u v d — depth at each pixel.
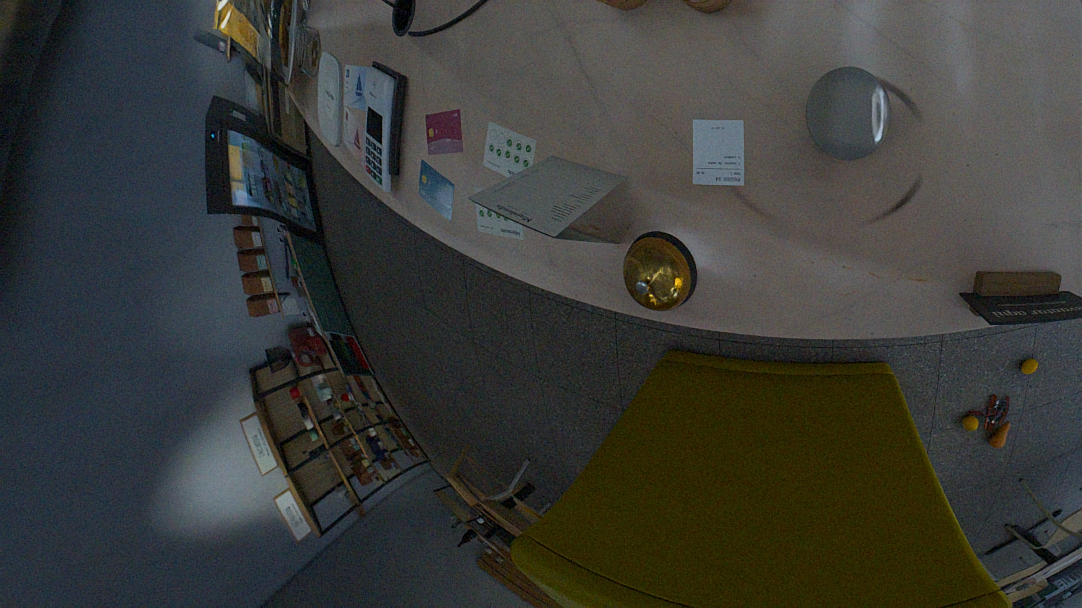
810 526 0.420
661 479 0.504
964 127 0.439
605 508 0.330
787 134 0.431
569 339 1.109
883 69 0.453
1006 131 0.439
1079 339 1.165
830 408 0.889
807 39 0.459
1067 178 0.424
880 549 0.331
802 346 1.173
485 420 0.860
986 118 0.442
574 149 0.413
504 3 0.454
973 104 0.446
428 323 0.986
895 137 0.434
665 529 0.331
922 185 0.421
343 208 1.025
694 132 0.426
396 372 0.685
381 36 0.426
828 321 0.378
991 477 0.973
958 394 1.119
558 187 0.342
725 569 0.237
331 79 0.385
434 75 0.420
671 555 0.241
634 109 0.430
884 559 0.294
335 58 0.391
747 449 0.682
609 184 0.381
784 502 0.498
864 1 0.473
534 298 1.139
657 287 0.340
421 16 0.441
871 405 0.900
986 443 1.041
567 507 0.265
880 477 0.587
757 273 0.390
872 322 0.379
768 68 0.449
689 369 1.025
